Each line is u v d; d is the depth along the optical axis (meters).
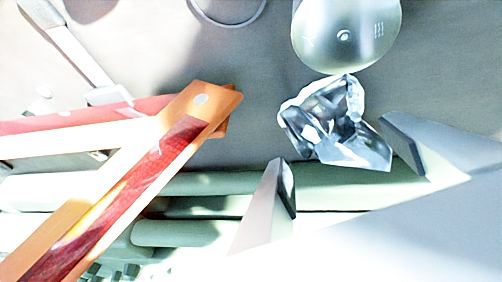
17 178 0.339
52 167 0.324
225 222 0.235
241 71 0.181
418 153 0.087
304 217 0.218
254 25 0.155
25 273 0.116
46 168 0.328
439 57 0.157
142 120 0.174
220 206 0.294
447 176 0.071
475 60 0.156
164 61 0.182
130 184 0.131
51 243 0.123
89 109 0.202
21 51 0.190
